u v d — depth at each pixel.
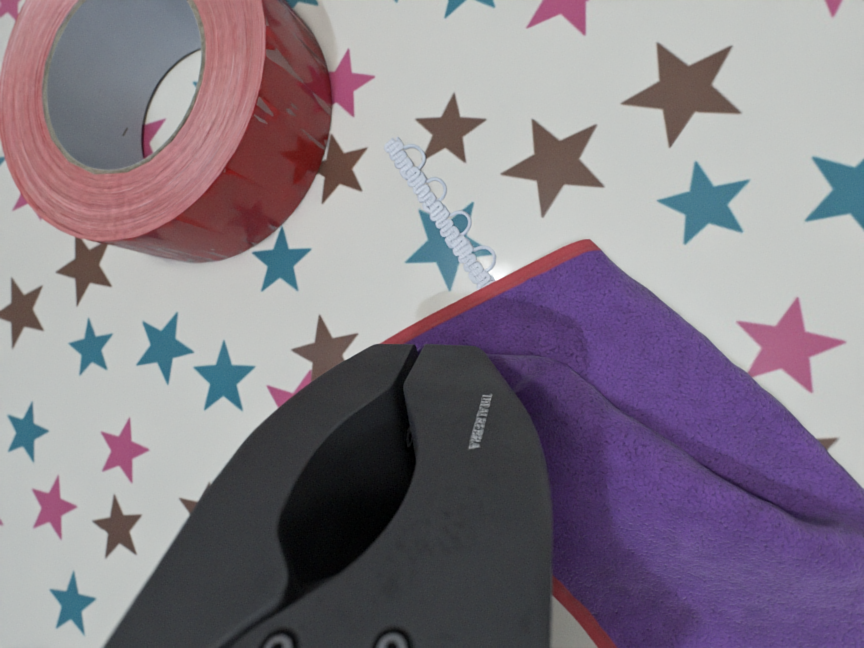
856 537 0.144
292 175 0.213
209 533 0.088
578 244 0.181
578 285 0.180
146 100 0.254
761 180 0.175
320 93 0.216
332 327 0.220
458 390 0.119
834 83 0.170
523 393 0.186
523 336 0.191
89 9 0.211
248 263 0.235
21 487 0.269
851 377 0.164
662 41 0.187
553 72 0.198
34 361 0.271
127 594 0.244
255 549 0.085
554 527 0.174
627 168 0.188
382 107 0.219
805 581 0.147
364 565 0.080
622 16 0.192
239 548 0.085
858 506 0.152
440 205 0.206
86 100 0.228
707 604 0.166
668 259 0.182
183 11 0.220
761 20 0.178
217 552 0.085
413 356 0.145
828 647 0.156
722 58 0.181
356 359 0.138
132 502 0.247
